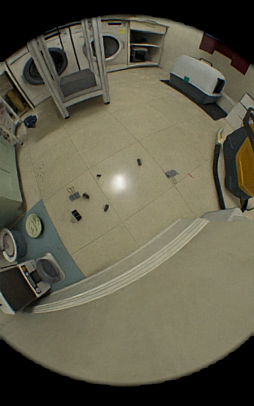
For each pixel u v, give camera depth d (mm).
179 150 566
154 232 495
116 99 648
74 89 460
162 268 253
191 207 513
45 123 624
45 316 195
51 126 613
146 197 522
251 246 94
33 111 679
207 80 395
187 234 311
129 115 611
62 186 533
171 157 557
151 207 514
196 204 515
